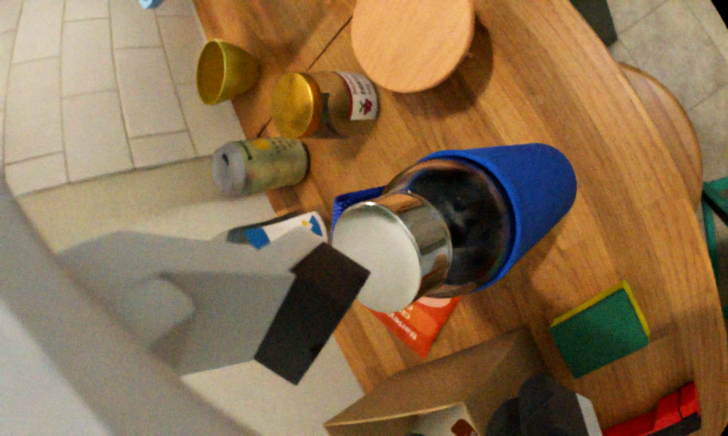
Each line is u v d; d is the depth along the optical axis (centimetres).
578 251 27.6
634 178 22.9
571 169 25.3
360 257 13.8
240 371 43.2
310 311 5.1
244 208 53.9
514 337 30.6
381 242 13.0
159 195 46.3
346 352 52.1
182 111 52.8
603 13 60.1
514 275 32.4
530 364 29.7
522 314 32.5
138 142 46.1
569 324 27.0
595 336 25.3
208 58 51.1
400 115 37.2
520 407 6.0
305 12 42.7
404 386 36.2
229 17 54.7
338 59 40.9
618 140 23.2
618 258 25.1
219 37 58.0
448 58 25.3
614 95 22.5
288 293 5.1
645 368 23.9
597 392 27.6
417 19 26.0
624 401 25.5
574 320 26.6
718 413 17.4
